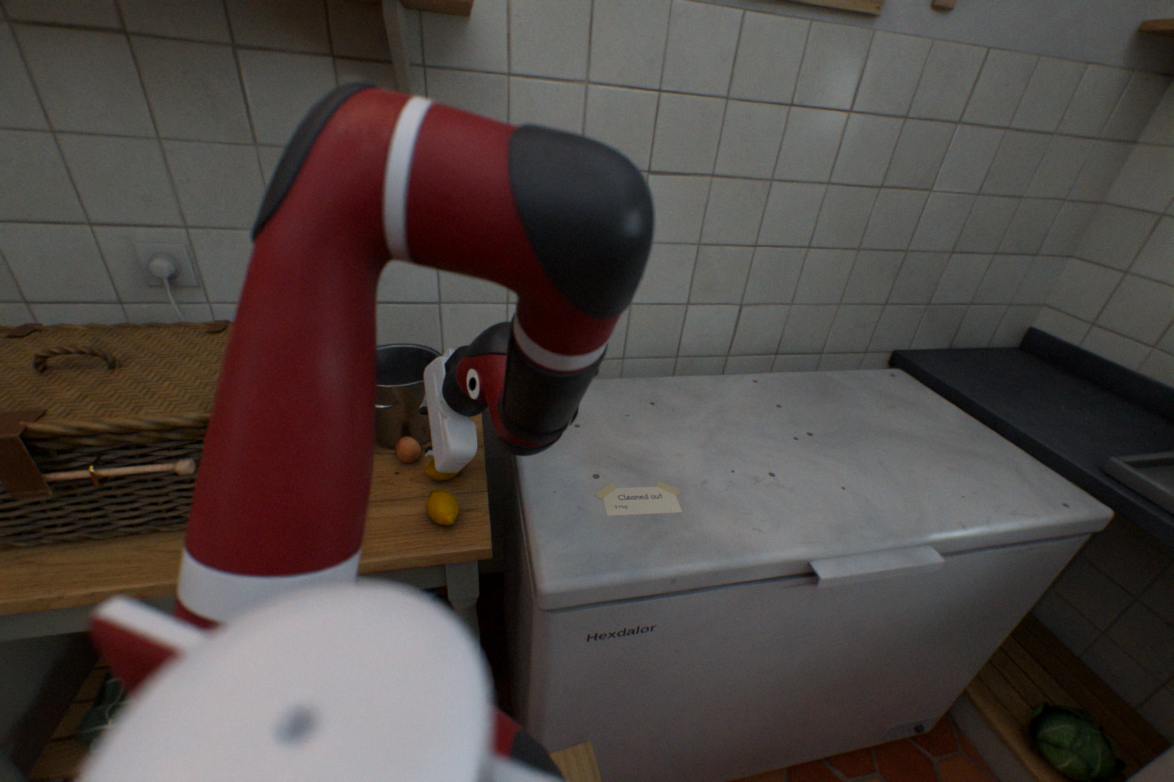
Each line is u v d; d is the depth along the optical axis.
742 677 0.978
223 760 0.104
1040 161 1.323
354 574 0.366
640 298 1.264
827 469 1.003
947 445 1.118
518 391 0.507
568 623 0.766
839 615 0.939
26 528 0.728
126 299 1.011
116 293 1.003
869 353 1.530
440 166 0.296
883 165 1.227
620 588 0.744
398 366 1.074
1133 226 1.370
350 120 0.294
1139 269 1.362
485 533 0.848
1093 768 1.171
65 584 0.701
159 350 0.838
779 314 1.383
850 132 1.167
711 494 0.908
